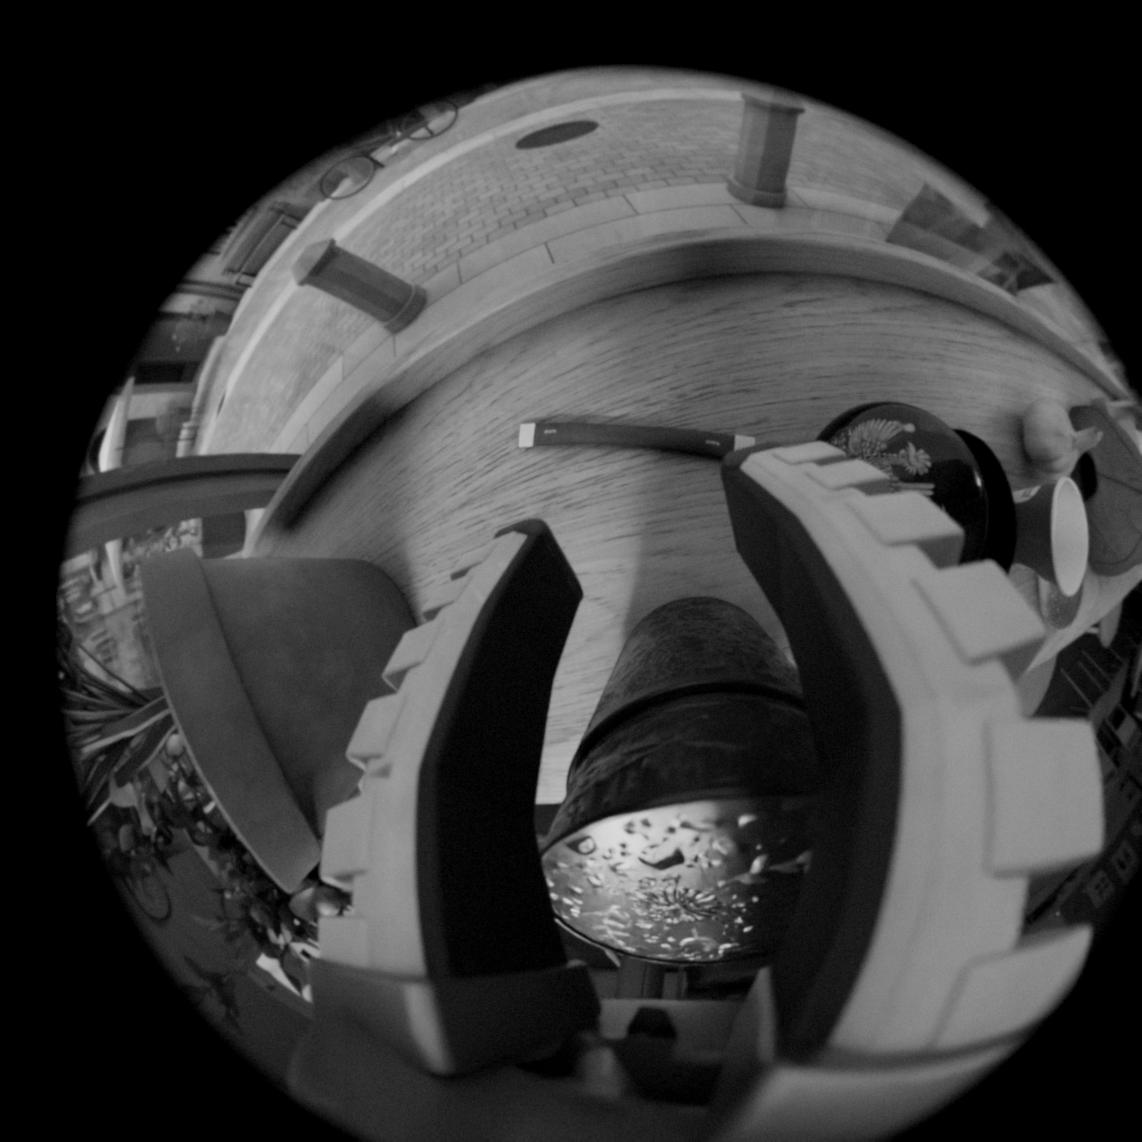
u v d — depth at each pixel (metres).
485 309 0.092
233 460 0.145
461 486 0.152
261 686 0.067
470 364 0.128
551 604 0.060
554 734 0.190
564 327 0.117
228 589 0.062
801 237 0.056
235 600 0.064
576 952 2.407
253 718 0.058
